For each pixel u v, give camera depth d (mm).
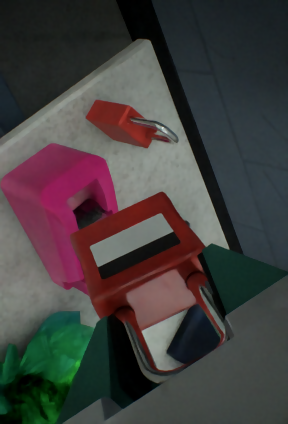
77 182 445
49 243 473
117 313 185
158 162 577
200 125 1323
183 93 1287
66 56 1205
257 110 1161
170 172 590
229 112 1225
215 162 1373
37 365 518
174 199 602
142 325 190
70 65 1215
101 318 187
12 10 1112
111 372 157
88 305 564
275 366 107
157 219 208
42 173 458
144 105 550
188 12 1125
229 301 147
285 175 1226
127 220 215
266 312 130
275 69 1061
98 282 189
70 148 478
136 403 122
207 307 173
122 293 184
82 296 557
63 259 476
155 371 158
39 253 509
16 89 1154
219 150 1332
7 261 498
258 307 133
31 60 1159
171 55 1241
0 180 477
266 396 104
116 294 184
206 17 1100
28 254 510
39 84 1182
